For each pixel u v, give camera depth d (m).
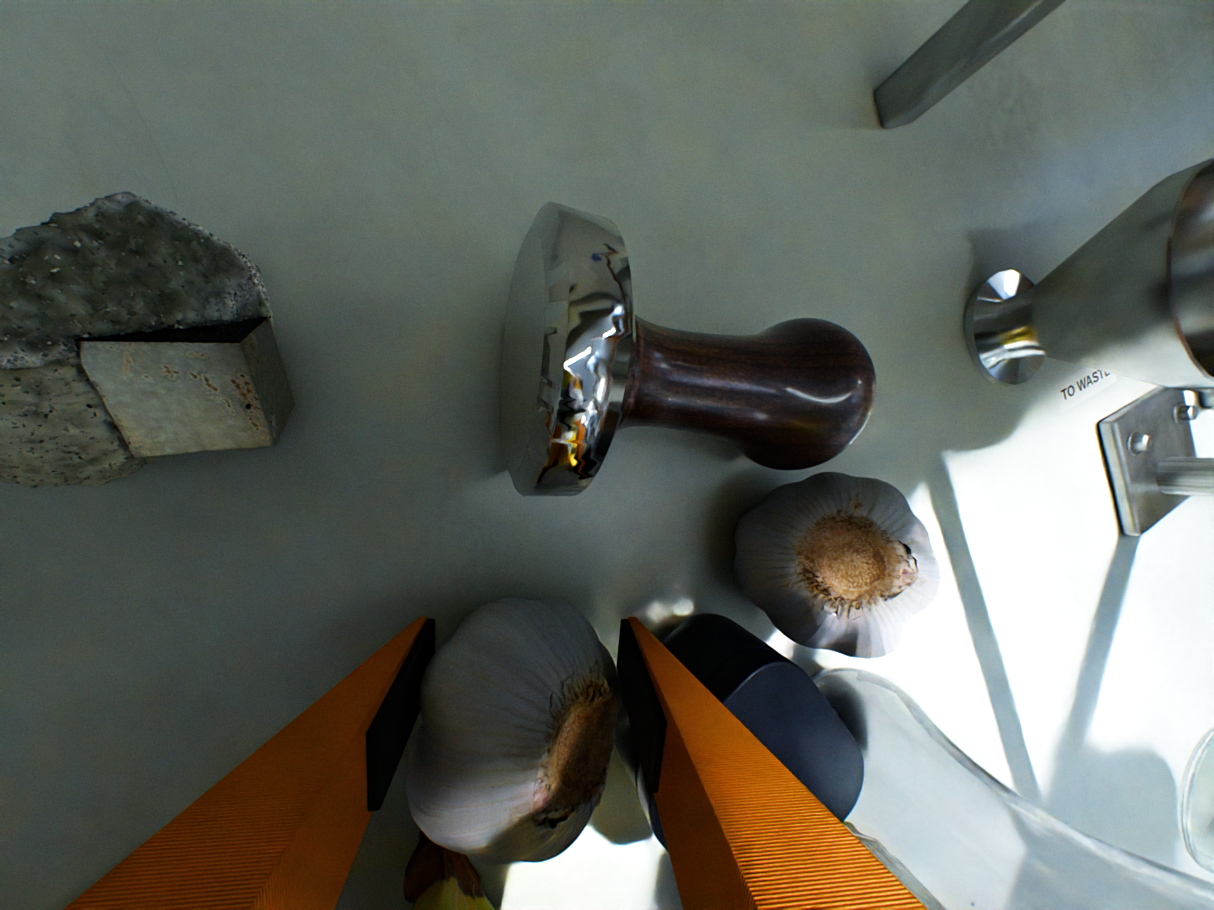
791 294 0.134
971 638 0.161
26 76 0.082
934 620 0.155
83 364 0.062
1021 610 0.169
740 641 0.098
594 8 0.114
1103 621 0.185
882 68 0.143
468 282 0.106
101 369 0.063
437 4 0.103
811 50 0.135
